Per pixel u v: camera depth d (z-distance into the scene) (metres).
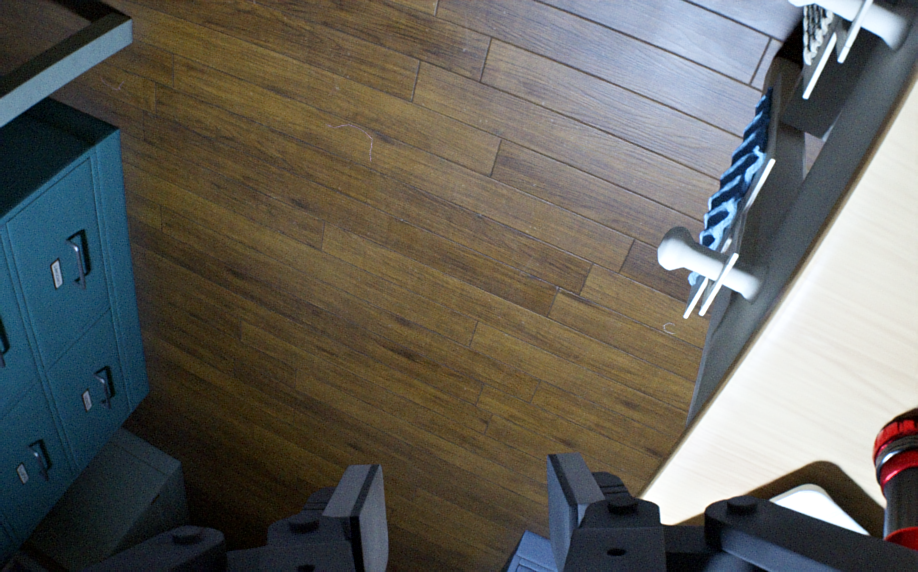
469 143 1.286
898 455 0.320
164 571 0.102
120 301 1.890
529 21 1.114
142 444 2.471
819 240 0.301
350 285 1.606
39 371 1.645
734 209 0.441
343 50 1.267
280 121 1.412
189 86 1.445
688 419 0.556
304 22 1.261
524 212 1.328
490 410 1.676
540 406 1.607
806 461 0.370
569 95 1.163
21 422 1.636
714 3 0.990
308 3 1.235
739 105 1.064
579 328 1.437
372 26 1.218
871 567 0.086
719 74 1.049
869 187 0.275
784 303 0.323
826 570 0.089
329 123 1.372
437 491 1.951
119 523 2.245
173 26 1.369
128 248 1.831
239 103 1.423
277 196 1.532
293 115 1.392
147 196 1.695
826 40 0.351
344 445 1.986
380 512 0.157
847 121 0.354
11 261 1.411
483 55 1.177
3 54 1.608
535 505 1.829
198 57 1.393
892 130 0.258
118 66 1.486
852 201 0.282
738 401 0.364
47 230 1.490
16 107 1.191
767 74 0.995
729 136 1.099
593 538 0.097
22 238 1.419
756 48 1.004
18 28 1.535
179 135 1.537
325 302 1.669
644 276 1.310
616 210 1.254
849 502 0.376
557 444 1.661
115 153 1.619
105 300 1.818
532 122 1.216
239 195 1.573
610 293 1.361
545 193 1.288
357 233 1.509
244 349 1.900
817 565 0.091
